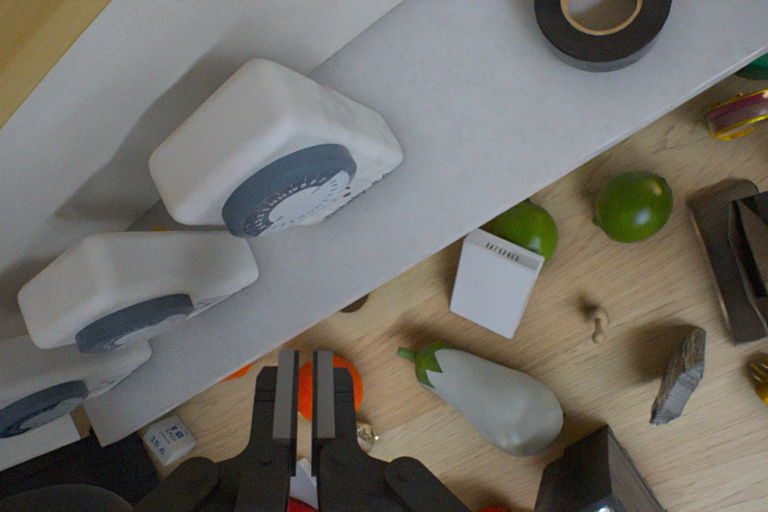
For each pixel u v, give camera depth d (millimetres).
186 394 359
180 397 361
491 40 270
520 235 468
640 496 435
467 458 559
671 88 240
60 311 232
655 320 484
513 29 266
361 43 297
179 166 200
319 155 205
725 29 230
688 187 467
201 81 264
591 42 235
